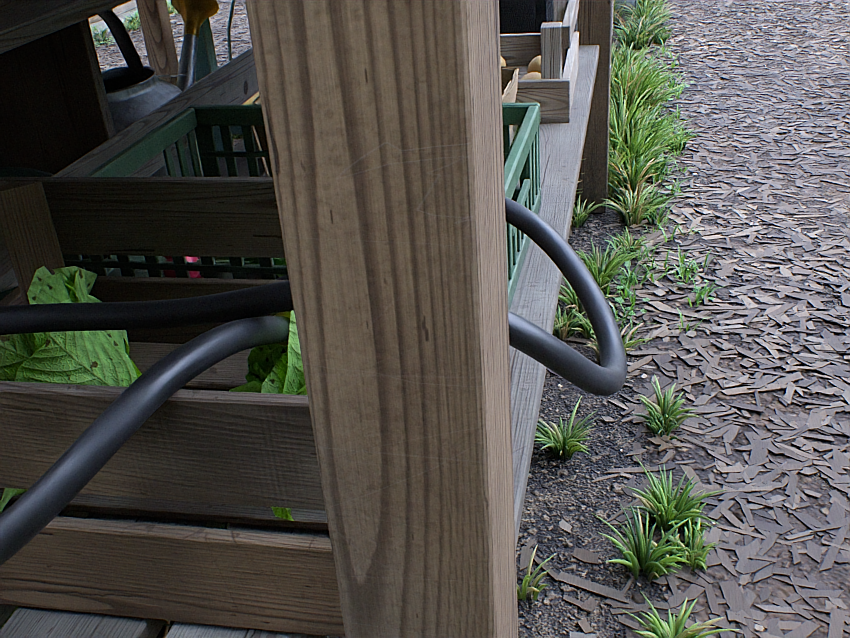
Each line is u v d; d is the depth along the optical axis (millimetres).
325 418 304
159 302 535
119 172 901
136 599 518
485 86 265
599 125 1754
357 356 290
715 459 1140
